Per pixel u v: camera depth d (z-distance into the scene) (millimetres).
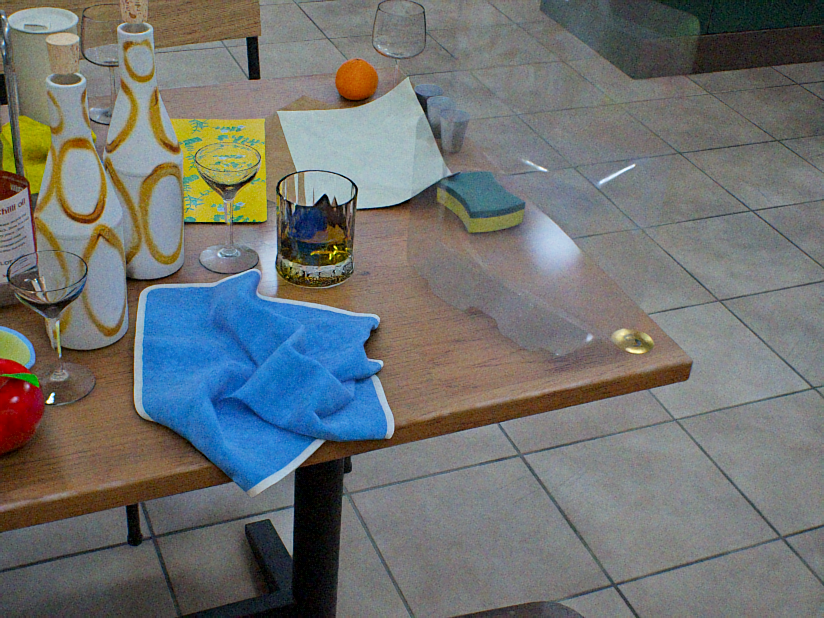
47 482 953
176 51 3648
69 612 1802
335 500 1570
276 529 1981
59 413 1025
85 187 1024
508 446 2202
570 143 3301
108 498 962
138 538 1923
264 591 1866
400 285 1234
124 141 1129
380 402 1066
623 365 1145
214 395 1034
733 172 3225
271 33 3823
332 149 1475
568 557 1976
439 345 1150
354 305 1197
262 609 1653
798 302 2695
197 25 2016
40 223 1040
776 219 3019
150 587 1856
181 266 1229
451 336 1164
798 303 2691
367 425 1028
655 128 3426
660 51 3693
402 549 1964
